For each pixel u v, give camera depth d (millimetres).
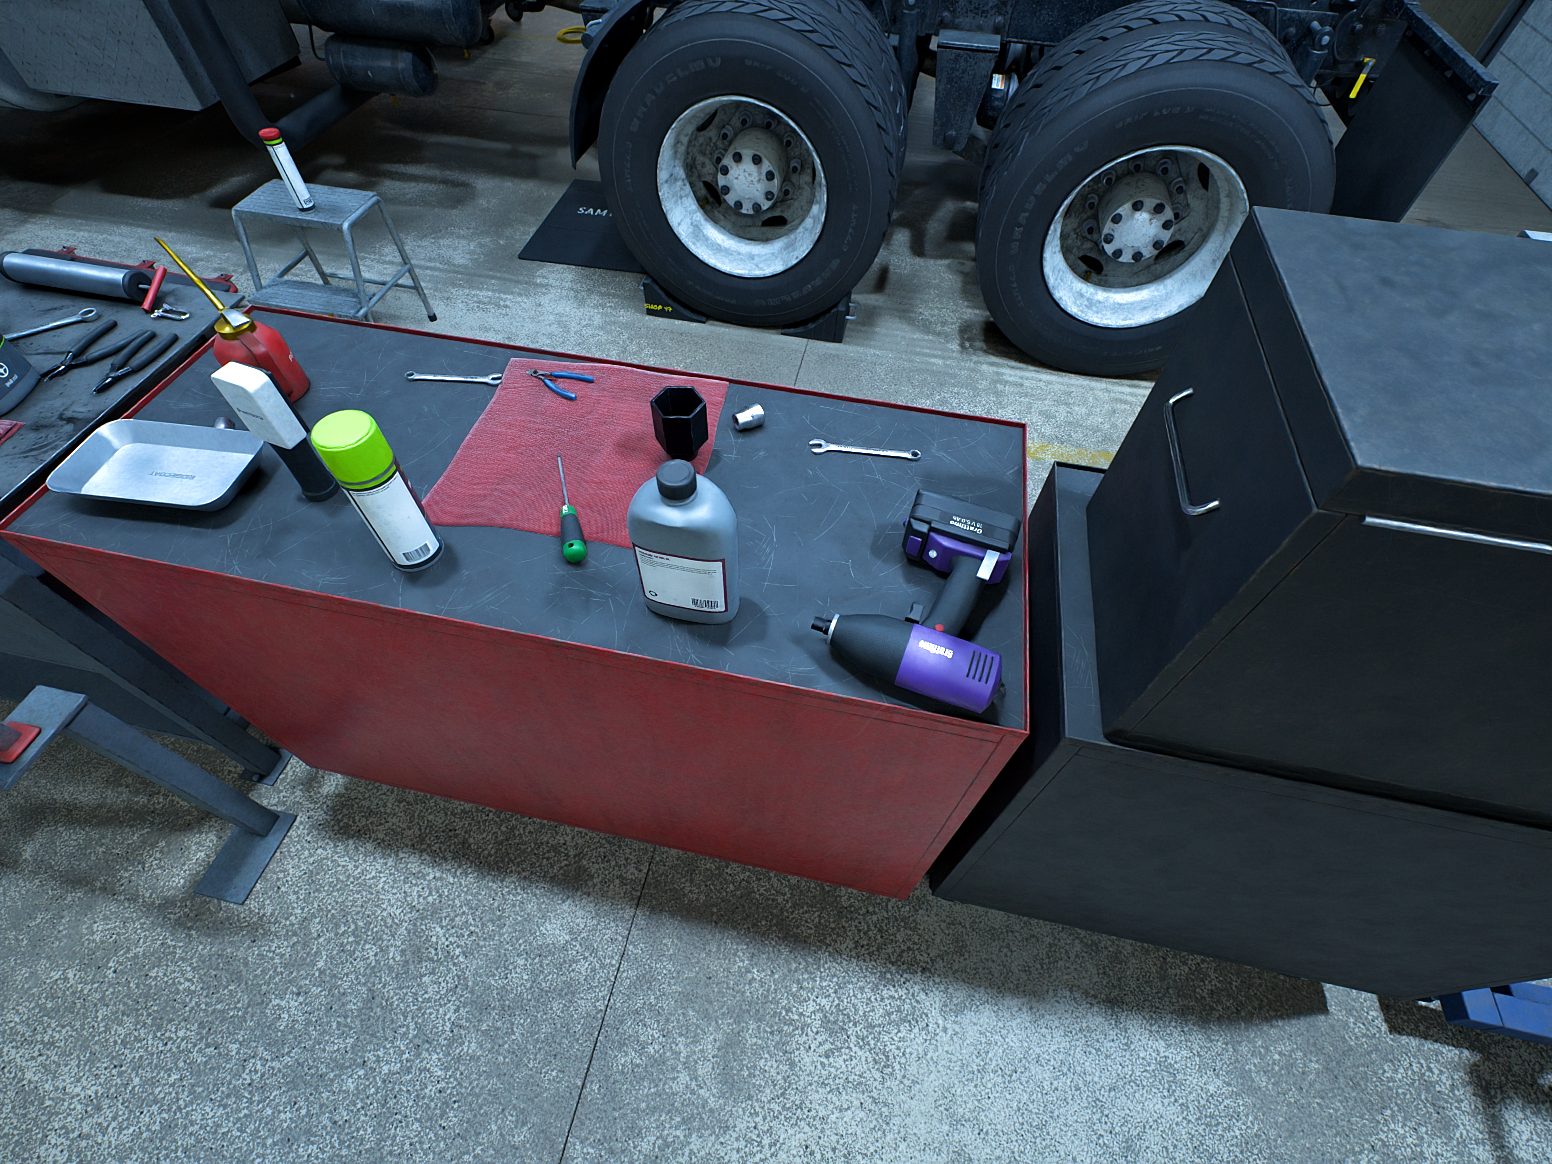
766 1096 1371
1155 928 1310
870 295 3031
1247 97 1941
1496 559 508
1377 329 564
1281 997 1495
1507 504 471
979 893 1361
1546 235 677
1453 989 1239
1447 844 830
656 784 1178
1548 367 540
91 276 1320
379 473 779
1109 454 2477
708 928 1545
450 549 924
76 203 3317
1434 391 518
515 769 1271
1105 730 812
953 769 896
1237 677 679
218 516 947
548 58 4557
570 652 855
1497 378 530
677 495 699
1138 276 2605
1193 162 2322
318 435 744
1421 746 707
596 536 942
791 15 2068
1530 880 859
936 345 2830
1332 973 1307
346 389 1108
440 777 1414
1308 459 525
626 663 848
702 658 837
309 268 3043
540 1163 1303
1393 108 2210
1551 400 516
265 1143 1310
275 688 1186
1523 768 701
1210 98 1957
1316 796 804
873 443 1066
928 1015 1459
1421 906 986
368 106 4047
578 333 2816
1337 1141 1353
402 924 1534
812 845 1269
